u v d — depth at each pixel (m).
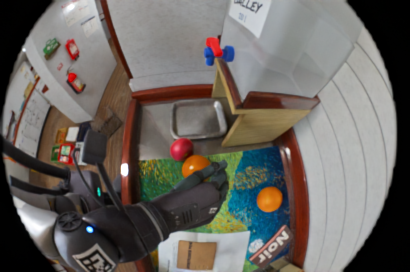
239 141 0.350
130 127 0.355
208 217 0.153
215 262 0.230
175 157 0.315
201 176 0.180
